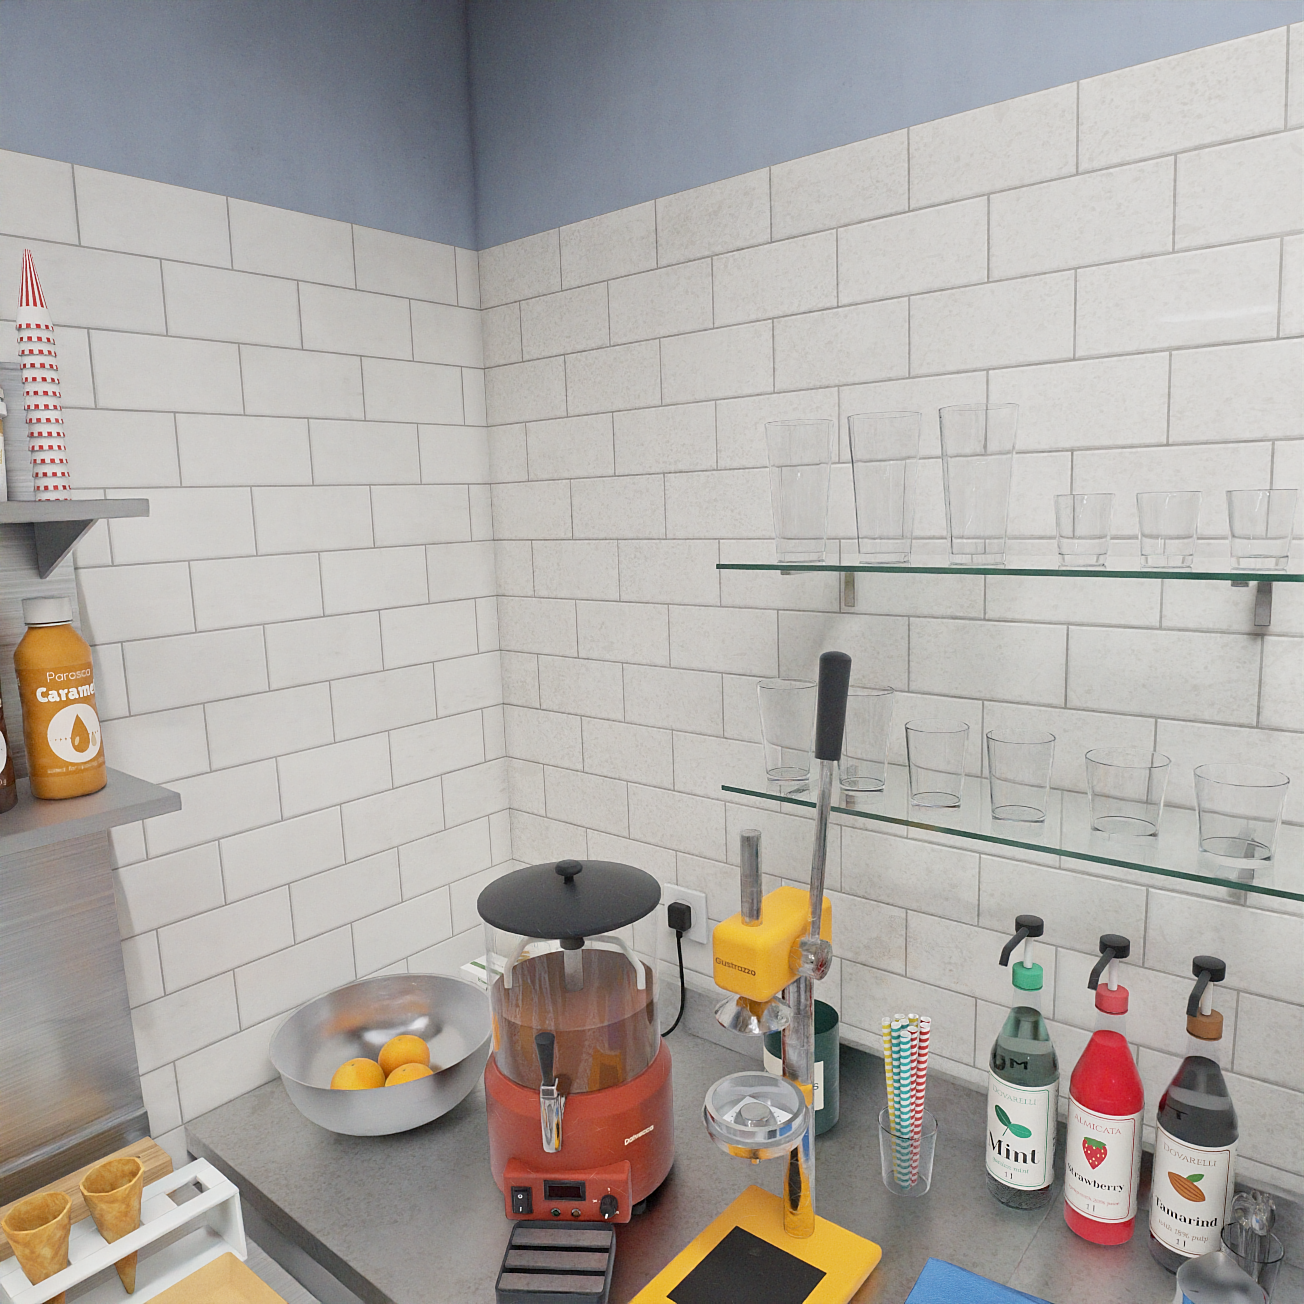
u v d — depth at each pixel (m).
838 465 1.281
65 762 1.060
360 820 1.559
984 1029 1.256
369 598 1.544
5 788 1.019
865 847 1.334
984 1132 1.254
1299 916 1.007
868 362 1.234
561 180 1.518
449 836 1.704
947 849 1.256
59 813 1.016
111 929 1.260
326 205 1.435
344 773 1.530
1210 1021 0.995
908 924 1.307
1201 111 0.963
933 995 1.298
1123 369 1.045
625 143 1.429
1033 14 1.050
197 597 1.329
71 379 1.185
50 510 0.958
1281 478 0.965
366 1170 1.255
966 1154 1.248
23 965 1.179
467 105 1.621
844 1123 1.322
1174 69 0.972
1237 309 0.969
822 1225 1.096
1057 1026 1.193
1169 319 1.010
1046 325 1.090
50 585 1.177
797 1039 1.040
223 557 1.354
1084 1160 1.075
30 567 1.158
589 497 1.573
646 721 1.560
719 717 1.465
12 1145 1.180
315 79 1.405
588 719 1.644
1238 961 1.051
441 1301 1.037
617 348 1.493
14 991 1.173
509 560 1.715
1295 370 0.945
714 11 1.303
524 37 1.527
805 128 1.243
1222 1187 0.998
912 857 1.290
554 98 1.505
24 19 1.111
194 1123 1.361
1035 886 1.187
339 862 1.534
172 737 1.315
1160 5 0.971
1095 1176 1.068
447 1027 1.513
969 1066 1.277
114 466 1.232
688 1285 1.015
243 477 1.368
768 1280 1.018
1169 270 1.003
